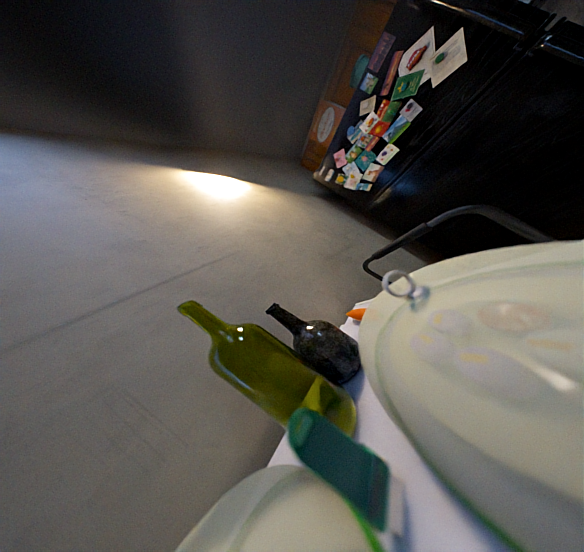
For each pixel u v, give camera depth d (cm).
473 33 45.3
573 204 56.8
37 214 38.2
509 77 47.0
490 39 44.7
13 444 19.6
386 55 55.4
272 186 97.3
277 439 27.9
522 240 70.5
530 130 51.2
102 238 40.0
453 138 60.5
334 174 93.1
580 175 52.1
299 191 107.6
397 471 12.9
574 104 44.9
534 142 52.3
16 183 41.4
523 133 52.2
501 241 74.5
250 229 62.9
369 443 16.0
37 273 31.1
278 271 53.7
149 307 34.0
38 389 22.7
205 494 22.0
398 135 67.7
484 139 57.0
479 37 45.3
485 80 49.3
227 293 42.2
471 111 54.5
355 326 38.4
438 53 50.1
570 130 47.8
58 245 35.5
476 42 46.0
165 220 50.8
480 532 8.7
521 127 51.6
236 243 55.3
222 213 63.3
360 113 69.1
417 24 48.7
